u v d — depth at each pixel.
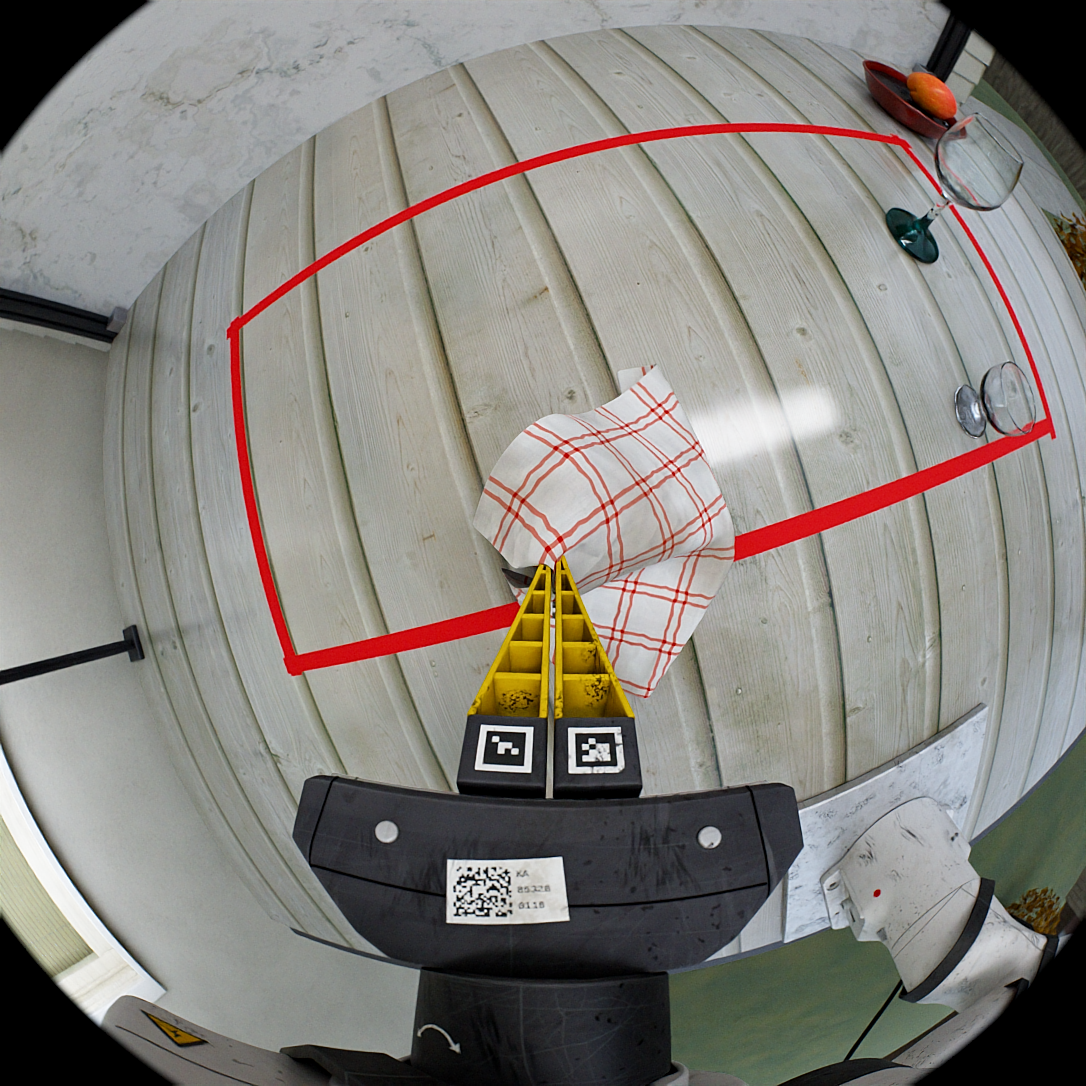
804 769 0.298
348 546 0.366
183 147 0.242
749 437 0.300
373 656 0.366
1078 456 0.197
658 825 0.079
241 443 0.391
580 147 0.308
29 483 0.366
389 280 0.350
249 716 0.410
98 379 0.562
